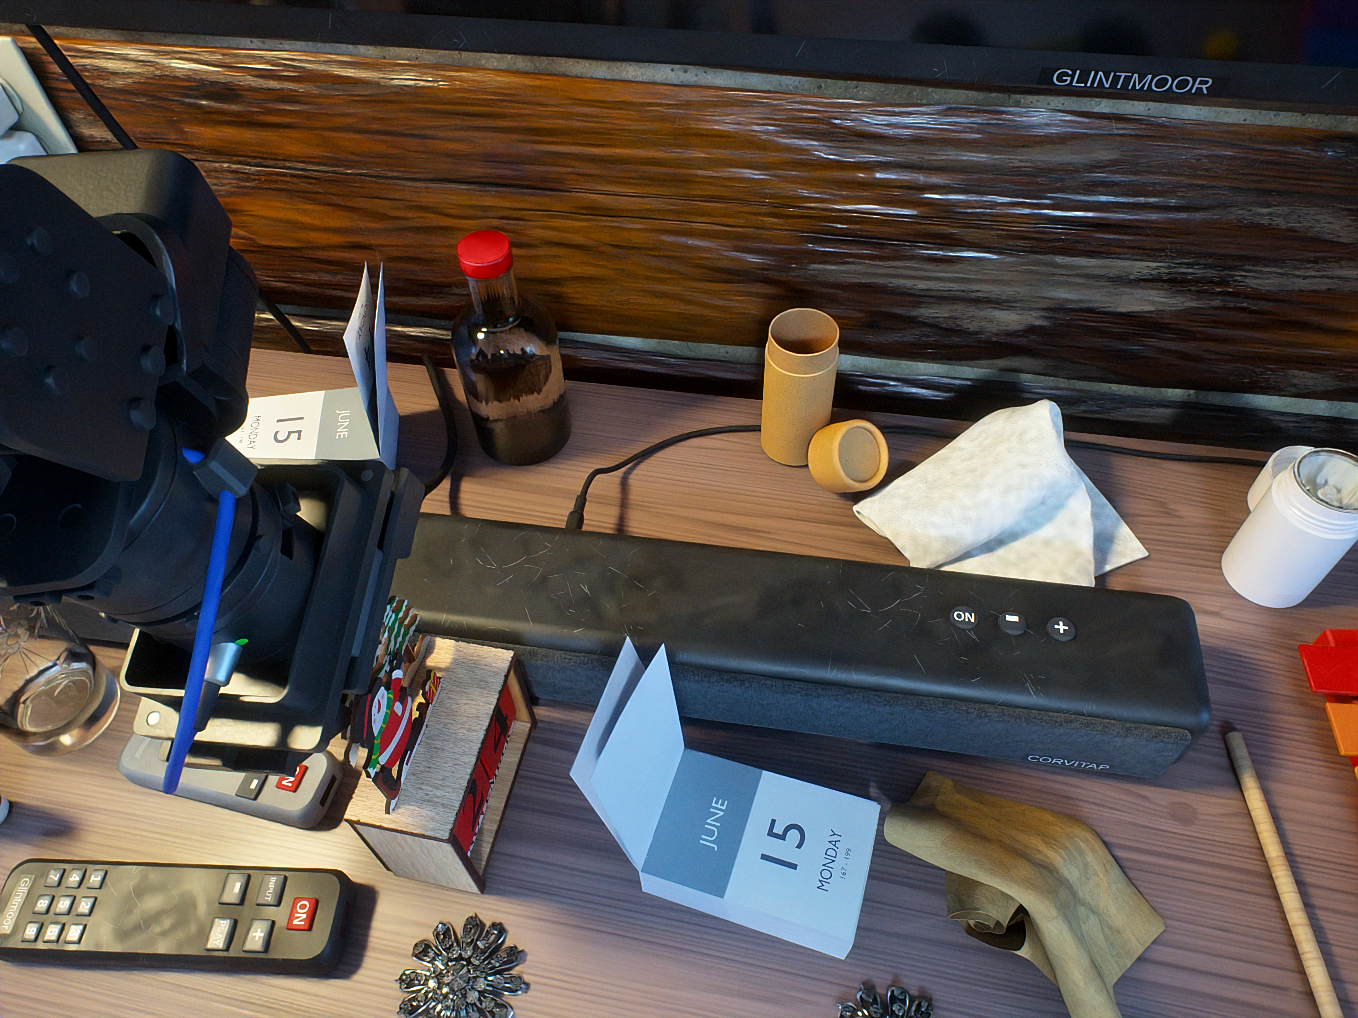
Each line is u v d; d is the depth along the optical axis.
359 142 0.635
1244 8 0.356
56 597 0.260
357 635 0.355
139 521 0.257
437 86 0.595
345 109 0.618
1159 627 0.503
